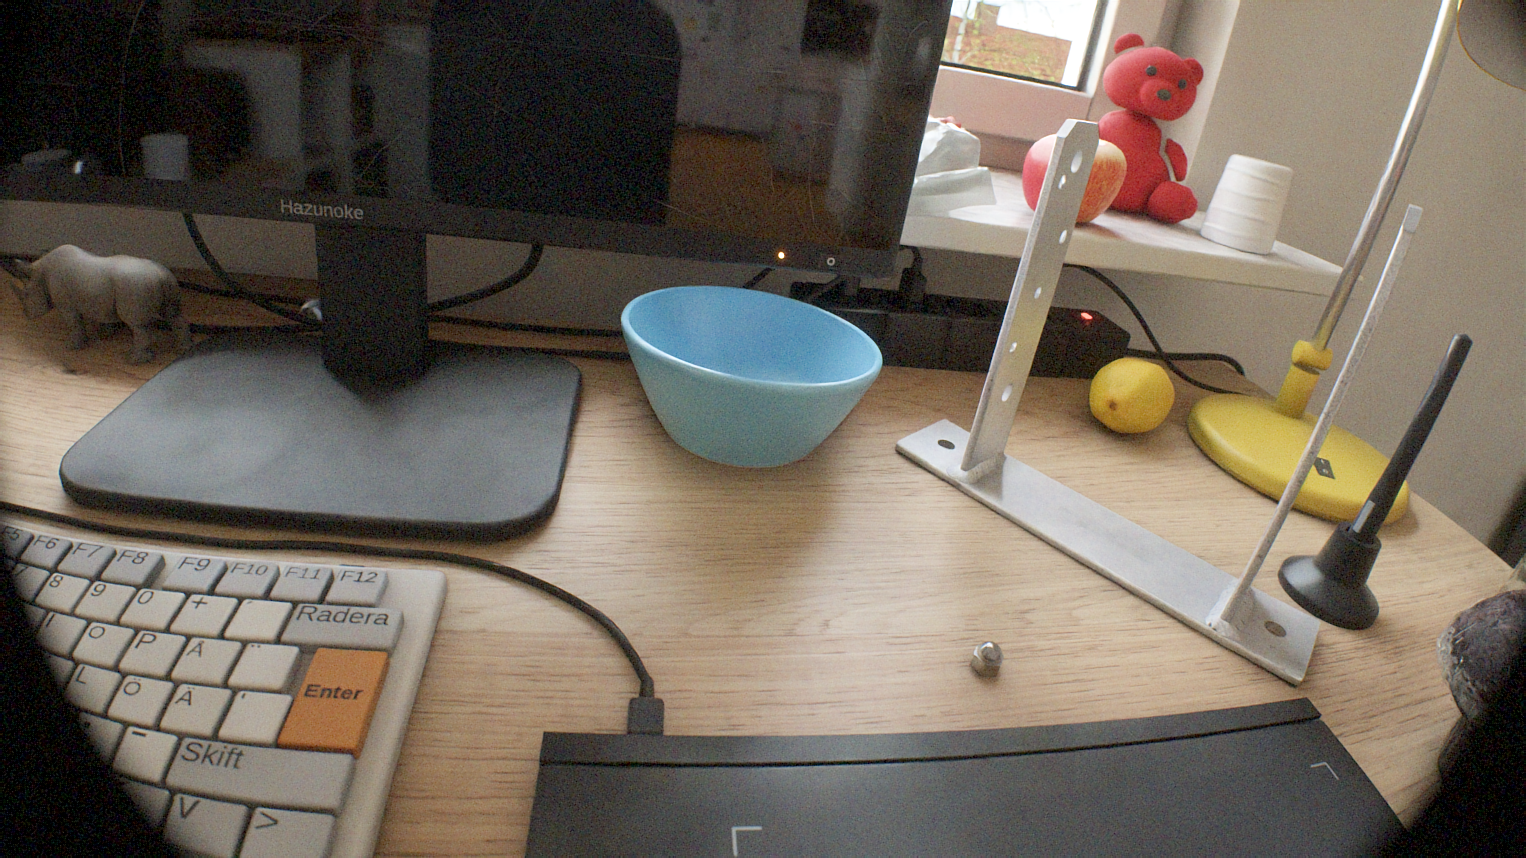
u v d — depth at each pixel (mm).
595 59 295
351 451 317
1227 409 507
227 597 220
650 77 301
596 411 409
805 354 457
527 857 173
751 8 297
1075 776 220
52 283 346
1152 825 204
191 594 217
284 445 310
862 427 441
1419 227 834
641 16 291
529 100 297
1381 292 245
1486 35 309
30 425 293
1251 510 415
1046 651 286
